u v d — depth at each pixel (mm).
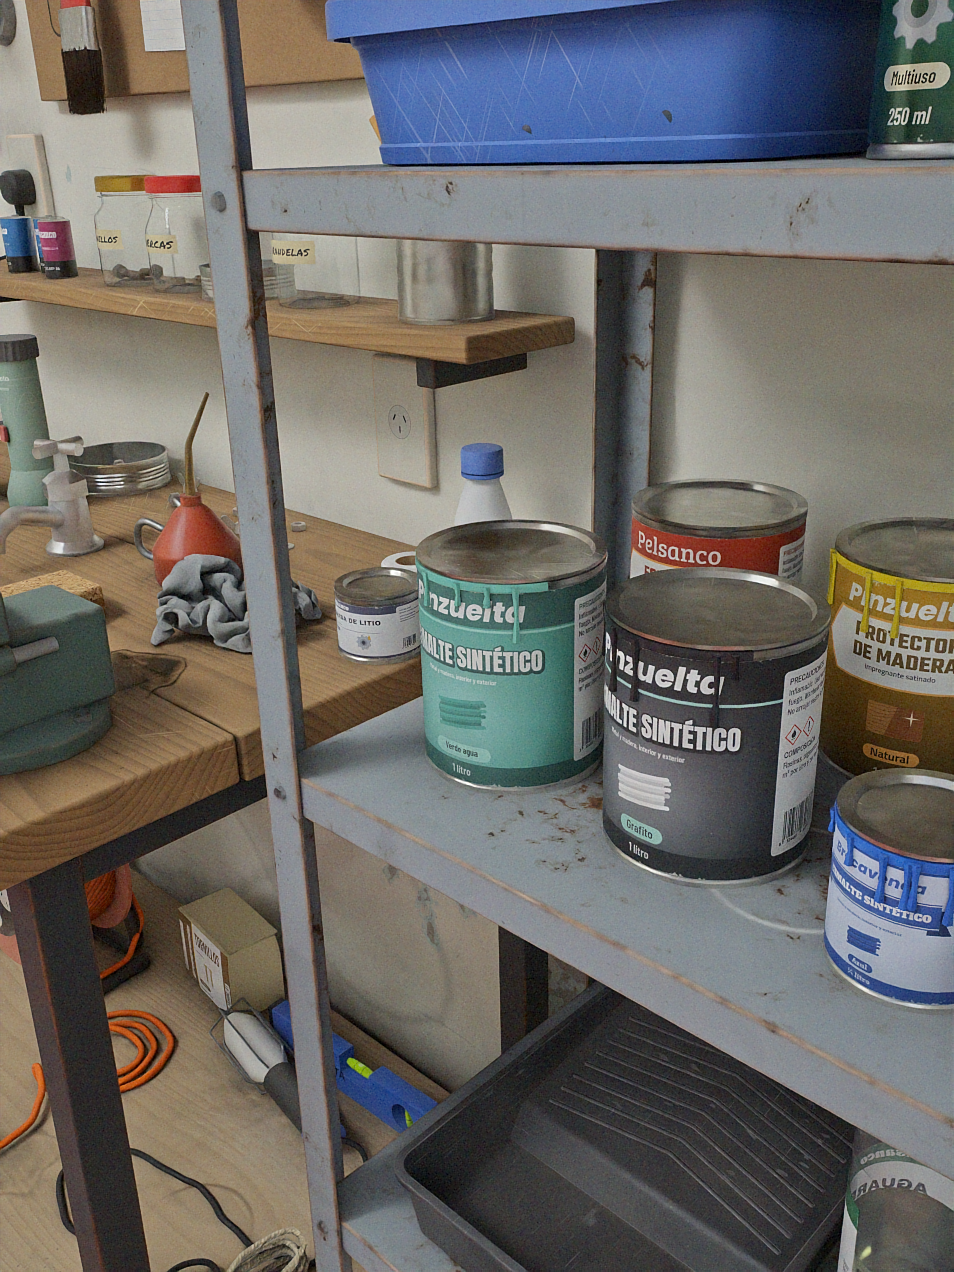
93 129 1317
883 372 769
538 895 597
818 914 577
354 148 1043
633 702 584
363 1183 882
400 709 797
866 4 492
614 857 627
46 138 1389
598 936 567
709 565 726
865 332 769
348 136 1044
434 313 885
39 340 1547
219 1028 1441
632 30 477
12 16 1354
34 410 1215
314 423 1197
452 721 686
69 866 726
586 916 580
